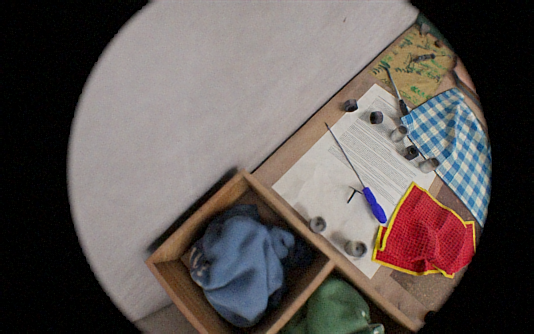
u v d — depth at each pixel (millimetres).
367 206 459
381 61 646
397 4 443
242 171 364
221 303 301
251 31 192
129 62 123
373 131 536
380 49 644
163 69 149
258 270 294
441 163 500
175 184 278
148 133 181
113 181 181
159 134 194
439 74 638
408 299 381
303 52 296
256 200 454
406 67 640
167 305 857
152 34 122
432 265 402
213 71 193
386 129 540
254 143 392
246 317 292
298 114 476
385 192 472
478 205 453
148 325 635
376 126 543
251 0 162
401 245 418
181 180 283
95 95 116
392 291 389
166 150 218
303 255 374
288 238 370
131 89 139
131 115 154
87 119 122
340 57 425
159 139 198
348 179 484
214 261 285
